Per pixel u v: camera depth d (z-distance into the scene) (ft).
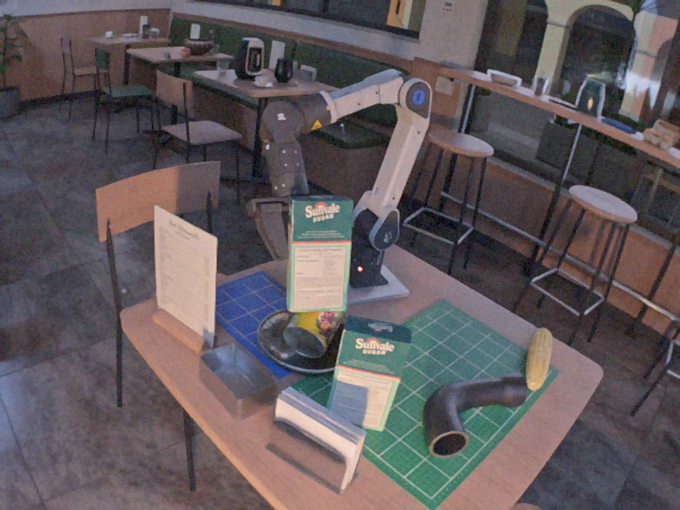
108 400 5.110
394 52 10.575
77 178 10.098
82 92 16.230
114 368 5.564
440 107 10.110
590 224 8.374
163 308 2.811
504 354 3.024
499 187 9.611
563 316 8.248
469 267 9.288
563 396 2.740
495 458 2.271
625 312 8.190
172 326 2.693
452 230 10.660
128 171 10.804
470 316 3.350
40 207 8.693
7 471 3.913
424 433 2.363
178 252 2.524
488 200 9.875
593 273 8.192
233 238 8.829
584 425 5.877
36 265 7.038
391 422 2.402
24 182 9.556
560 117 17.141
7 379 4.940
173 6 16.981
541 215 9.084
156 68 15.388
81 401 4.992
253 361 2.432
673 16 12.900
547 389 2.783
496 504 2.018
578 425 5.870
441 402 2.317
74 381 5.222
